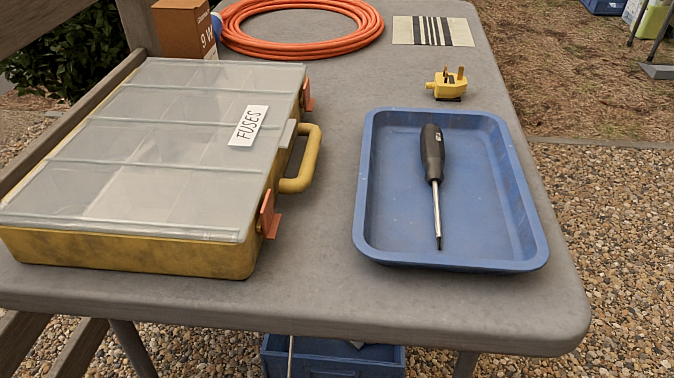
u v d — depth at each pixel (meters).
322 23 0.978
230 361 1.185
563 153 1.900
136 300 0.426
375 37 0.884
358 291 0.431
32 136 2.015
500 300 0.423
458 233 0.484
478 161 0.584
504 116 0.677
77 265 0.448
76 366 0.976
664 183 1.742
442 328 0.403
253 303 0.421
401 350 0.959
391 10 1.040
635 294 1.344
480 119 0.626
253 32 0.939
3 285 0.439
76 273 0.450
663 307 1.306
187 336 1.241
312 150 0.555
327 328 0.419
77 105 0.942
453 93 0.699
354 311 0.414
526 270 0.413
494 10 3.255
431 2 1.082
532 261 0.420
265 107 0.569
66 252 0.437
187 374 1.158
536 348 0.405
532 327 0.401
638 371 1.159
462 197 0.530
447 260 0.421
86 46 1.717
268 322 0.423
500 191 0.536
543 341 0.398
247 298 0.426
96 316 0.449
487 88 0.746
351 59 0.835
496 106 0.700
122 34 1.693
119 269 0.445
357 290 0.432
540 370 1.165
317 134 0.583
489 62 0.823
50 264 0.453
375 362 0.939
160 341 1.227
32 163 0.815
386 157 0.591
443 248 0.468
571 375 1.153
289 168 0.581
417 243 0.473
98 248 0.429
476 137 0.627
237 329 0.438
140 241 0.416
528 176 0.566
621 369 1.167
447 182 0.551
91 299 0.431
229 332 1.249
